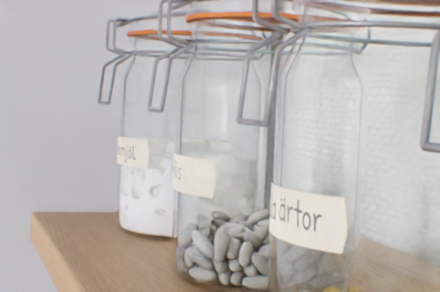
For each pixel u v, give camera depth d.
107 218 0.659
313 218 0.292
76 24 0.715
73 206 0.727
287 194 0.305
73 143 0.723
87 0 0.716
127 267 0.480
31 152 0.712
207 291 0.431
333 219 0.286
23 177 0.711
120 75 0.731
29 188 0.714
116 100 0.732
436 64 0.193
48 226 0.606
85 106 0.724
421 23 0.274
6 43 0.698
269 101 0.289
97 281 0.441
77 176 0.726
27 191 0.713
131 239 0.572
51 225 0.612
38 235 0.613
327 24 0.291
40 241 0.600
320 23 0.294
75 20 0.715
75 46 0.717
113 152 0.735
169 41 0.449
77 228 0.605
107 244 0.549
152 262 0.498
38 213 0.666
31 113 0.709
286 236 0.305
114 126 0.733
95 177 0.731
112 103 0.731
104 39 0.724
